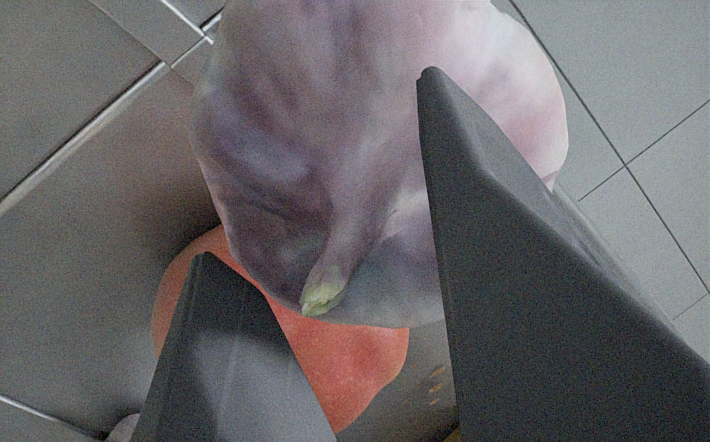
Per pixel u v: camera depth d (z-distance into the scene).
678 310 2.504
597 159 1.951
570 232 0.134
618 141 1.940
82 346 0.393
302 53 0.147
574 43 1.710
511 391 0.089
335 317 0.164
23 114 0.311
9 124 0.311
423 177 0.147
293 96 0.148
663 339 0.080
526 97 0.152
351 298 0.158
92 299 0.378
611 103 1.854
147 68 0.318
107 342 0.397
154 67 0.321
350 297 0.158
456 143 0.121
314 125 0.148
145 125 0.333
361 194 0.141
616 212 2.099
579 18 1.673
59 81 0.308
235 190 0.155
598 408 0.080
